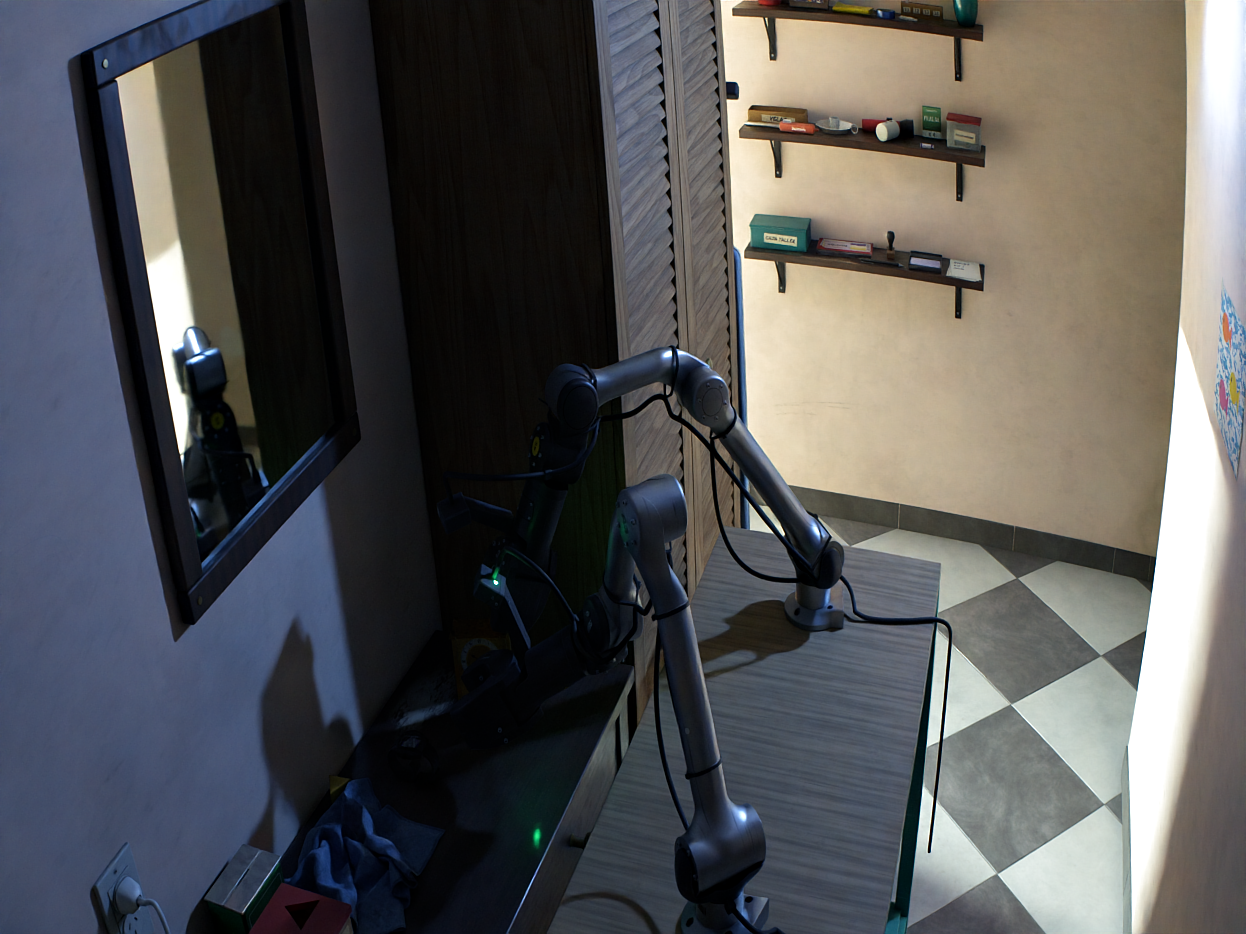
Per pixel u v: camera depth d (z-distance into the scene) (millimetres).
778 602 2077
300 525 1757
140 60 1245
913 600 2032
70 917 1378
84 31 1176
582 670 1724
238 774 1685
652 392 2022
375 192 1819
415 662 2120
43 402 1231
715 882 1475
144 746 1481
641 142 1843
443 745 1941
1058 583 3537
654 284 1984
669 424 2130
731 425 1796
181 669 1535
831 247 3444
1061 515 3560
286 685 1775
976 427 3579
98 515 1346
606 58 1635
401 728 1988
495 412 1968
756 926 1523
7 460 1193
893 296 3517
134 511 1406
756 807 1712
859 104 3272
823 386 3777
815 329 3697
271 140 1530
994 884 2679
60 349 1243
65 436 1273
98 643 1376
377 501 1959
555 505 1766
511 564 1791
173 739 1536
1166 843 2087
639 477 1996
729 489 2637
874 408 3726
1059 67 2894
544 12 1600
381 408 1931
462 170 1783
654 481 1440
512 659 1749
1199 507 1998
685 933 1545
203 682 1583
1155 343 3128
